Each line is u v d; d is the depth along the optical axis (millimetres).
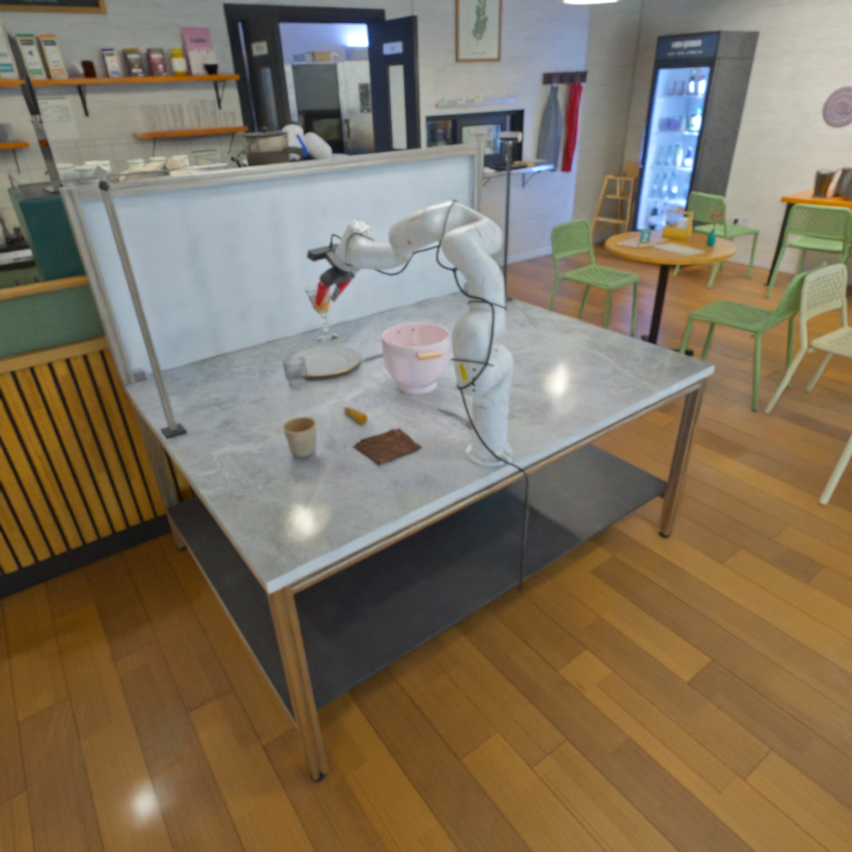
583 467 2505
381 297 2662
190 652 2034
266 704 1851
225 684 1919
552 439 1682
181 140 4011
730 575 2256
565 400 1884
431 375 1895
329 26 6877
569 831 1508
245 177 2072
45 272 2019
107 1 3512
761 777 1606
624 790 1589
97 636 2109
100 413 2219
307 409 1893
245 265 2236
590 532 2145
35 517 2245
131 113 3795
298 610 1872
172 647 2055
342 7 4279
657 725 1745
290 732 1767
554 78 5609
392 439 1705
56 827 1560
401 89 4788
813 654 1938
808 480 2760
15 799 1626
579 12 5507
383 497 1473
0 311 1924
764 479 2779
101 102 3683
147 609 2212
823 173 4698
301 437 1592
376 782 1631
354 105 6332
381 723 1782
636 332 4433
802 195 4938
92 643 2083
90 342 2079
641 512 2600
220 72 3997
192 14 3780
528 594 2209
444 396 1938
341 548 1323
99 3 3477
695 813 1534
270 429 1790
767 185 5502
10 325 1955
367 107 6426
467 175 2685
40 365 2041
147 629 2129
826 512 2556
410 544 2123
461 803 1576
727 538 2435
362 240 1604
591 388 1950
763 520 2525
